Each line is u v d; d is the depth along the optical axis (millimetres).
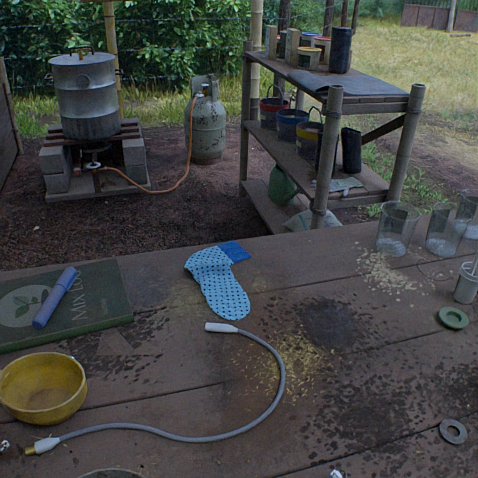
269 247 783
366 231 838
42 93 4652
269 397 509
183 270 719
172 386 520
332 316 633
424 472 427
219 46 4886
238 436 464
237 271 720
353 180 1703
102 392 508
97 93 2385
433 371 544
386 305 655
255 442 458
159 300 652
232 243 786
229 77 5069
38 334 562
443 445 453
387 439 460
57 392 499
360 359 562
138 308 637
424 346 582
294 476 425
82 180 2706
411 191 2765
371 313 639
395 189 1616
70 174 2735
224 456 443
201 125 2835
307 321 621
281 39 1938
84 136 2488
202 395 510
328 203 1616
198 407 495
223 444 455
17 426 460
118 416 480
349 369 546
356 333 603
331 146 1426
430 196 2710
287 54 1869
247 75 2218
